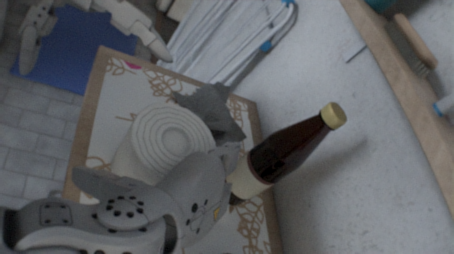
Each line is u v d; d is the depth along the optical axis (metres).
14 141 1.050
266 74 0.646
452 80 0.303
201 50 1.037
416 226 0.302
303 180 0.476
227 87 0.574
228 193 0.343
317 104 0.491
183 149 0.340
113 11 0.261
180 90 0.528
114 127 0.407
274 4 0.691
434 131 0.203
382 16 0.387
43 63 1.301
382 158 0.364
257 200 0.495
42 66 1.290
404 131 0.346
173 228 0.219
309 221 0.442
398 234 0.318
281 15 0.653
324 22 0.523
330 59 0.489
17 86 1.169
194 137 0.355
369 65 0.416
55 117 1.218
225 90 0.571
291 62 0.580
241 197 0.428
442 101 0.234
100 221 0.169
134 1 1.999
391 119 0.366
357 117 0.415
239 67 0.698
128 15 0.266
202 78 0.959
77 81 1.370
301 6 0.595
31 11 0.259
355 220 0.374
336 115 0.313
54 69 1.325
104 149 0.380
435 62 0.265
